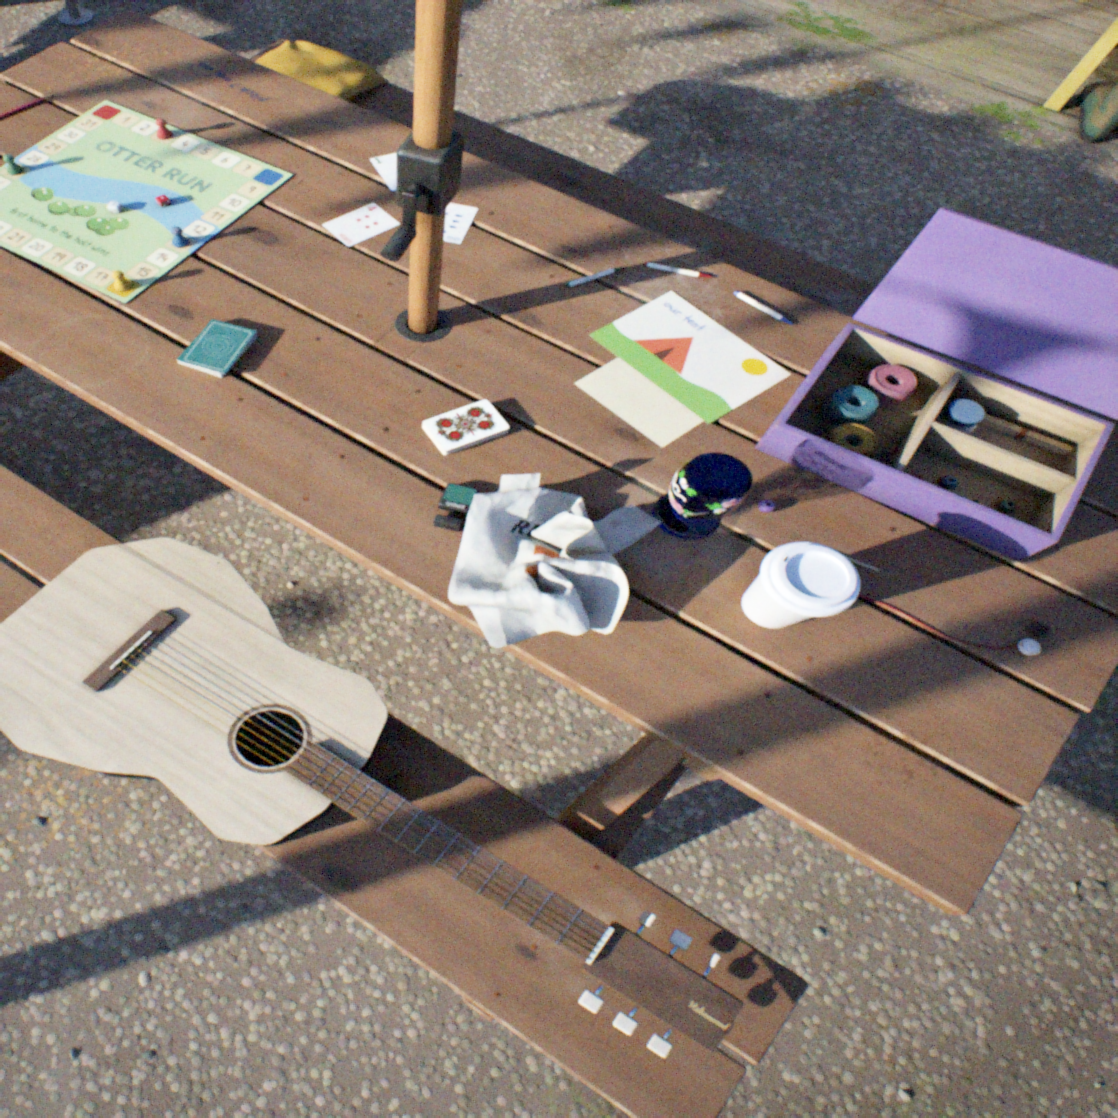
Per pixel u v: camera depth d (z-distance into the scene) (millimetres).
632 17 3024
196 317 1442
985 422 1333
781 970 1213
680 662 1150
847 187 2600
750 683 1137
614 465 1303
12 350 1407
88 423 2155
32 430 2143
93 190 1587
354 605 1918
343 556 1977
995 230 1167
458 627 1894
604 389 1373
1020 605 1194
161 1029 1516
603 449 1317
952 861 1029
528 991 1199
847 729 1107
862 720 1129
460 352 1409
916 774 1080
